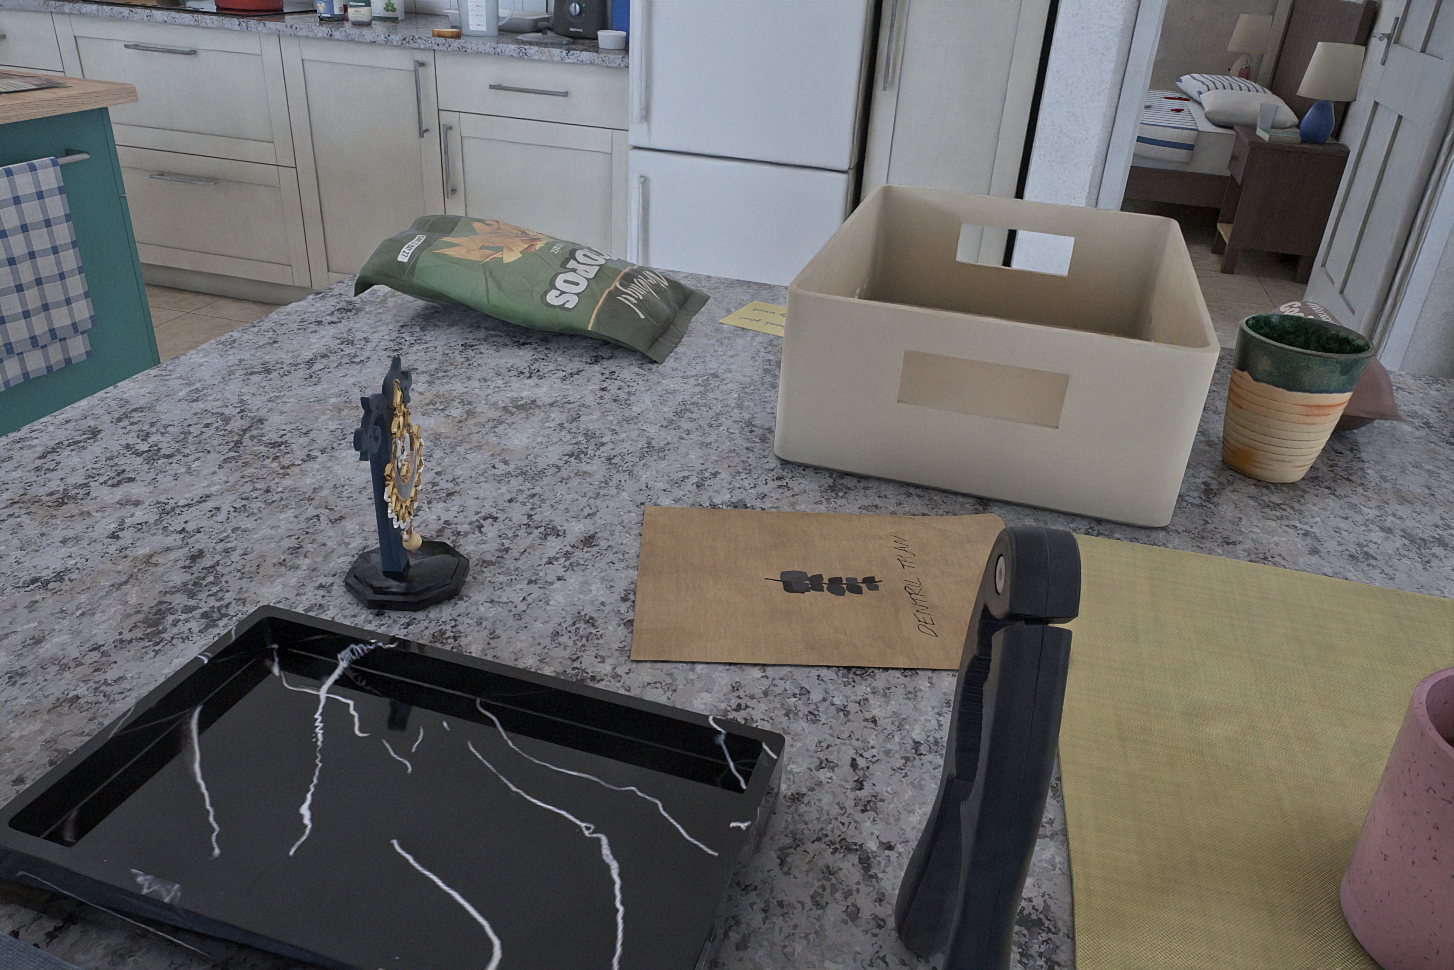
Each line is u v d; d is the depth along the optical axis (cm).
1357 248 351.1
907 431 68.0
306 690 45.8
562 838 39.3
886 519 65.3
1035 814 26.9
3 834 36.0
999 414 79.4
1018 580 25.7
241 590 55.0
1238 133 460.2
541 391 80.1
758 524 63.9
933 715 49.4
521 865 38.1
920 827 43.1
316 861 37.7
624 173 297.6
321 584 55.9
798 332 67.2
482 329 91.2
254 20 303.5
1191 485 72.4
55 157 183.6
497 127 301.7
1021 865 27.7
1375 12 447.1
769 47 261.6
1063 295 96.2
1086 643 54.7
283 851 38.1
